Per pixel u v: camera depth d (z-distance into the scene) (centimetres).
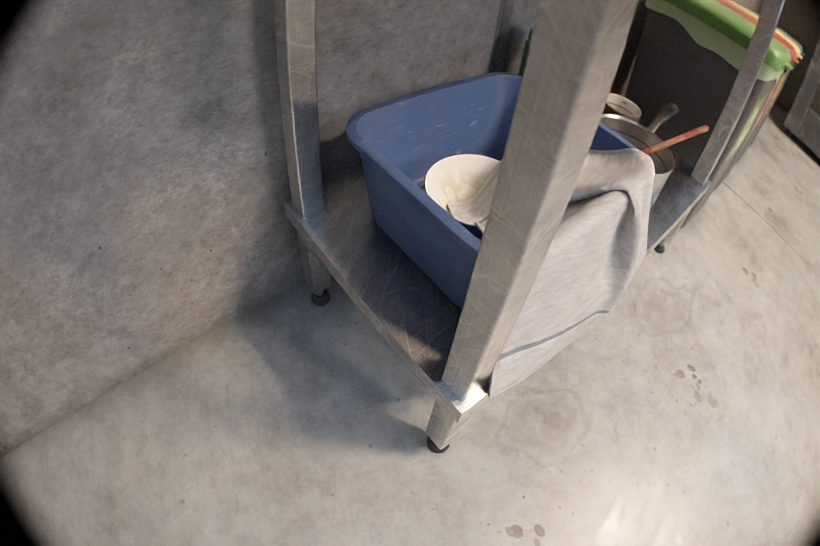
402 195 52.0
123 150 43.5
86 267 48.6
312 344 77.8
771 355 83.7
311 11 42.2
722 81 77.1
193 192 55.8
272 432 66.3
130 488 54.4
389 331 53.5
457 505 61.8
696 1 70.2
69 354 53.4
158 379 68.6
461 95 66.1
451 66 73.0
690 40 78.6
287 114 52.0
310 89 50.0
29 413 50.7
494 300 34.5
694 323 88.5
